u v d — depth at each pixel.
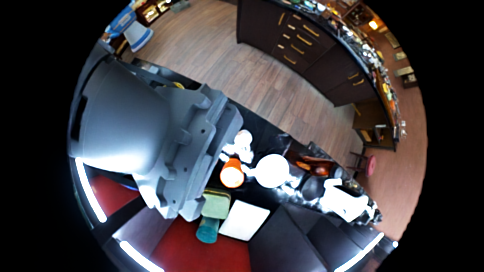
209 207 0.333
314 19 0.406
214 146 0.060
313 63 0.898
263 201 0.404
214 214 0.335
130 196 0.243
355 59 0.460
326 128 1.333
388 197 0.502
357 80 0.644
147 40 0.921
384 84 0.403
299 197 0.494
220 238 0.371
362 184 1.159
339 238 0.282
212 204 0.333
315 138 1.320
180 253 0.197
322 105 1.315
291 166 0.408
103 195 0.114
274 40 0.882
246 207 0.388
